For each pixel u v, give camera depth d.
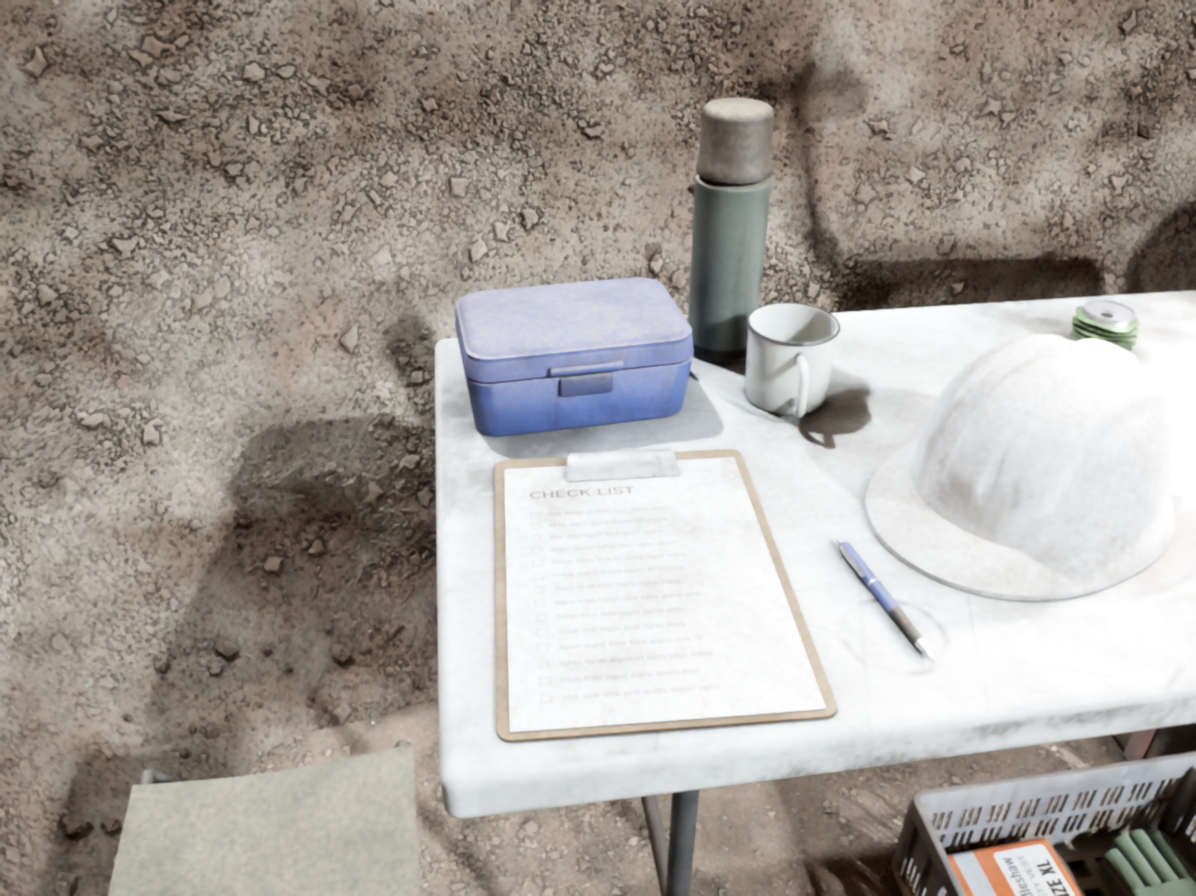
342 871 0.931
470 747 0.624
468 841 1.393
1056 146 1.707
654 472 0.866
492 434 0.924
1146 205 1.801
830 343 0.926
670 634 0.702
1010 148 1.693
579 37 1.500
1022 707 0.652
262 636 1.580
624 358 0.902
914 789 1.465
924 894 1.258
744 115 0.908
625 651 0.688
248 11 1.440
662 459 0.871
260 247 1.568
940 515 0.790
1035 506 0.733
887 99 1.603
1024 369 0.758
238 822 0.978
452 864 1.363
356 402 1.606
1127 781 1.309
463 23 1.488
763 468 0.885
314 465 1.600
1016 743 0.664
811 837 1.397
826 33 1.546
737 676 0.669
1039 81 1.652
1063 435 0.721
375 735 1.554
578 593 0.739
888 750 0.647
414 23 1.487
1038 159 1.713
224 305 1.565
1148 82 1.702
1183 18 1.647
